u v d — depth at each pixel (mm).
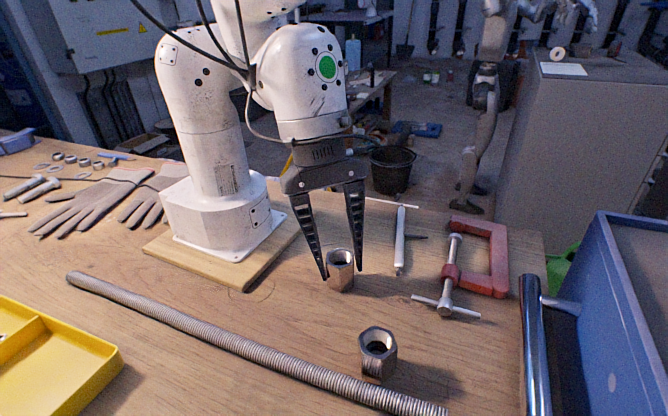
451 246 497
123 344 392
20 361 374
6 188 703
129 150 2641
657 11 4479
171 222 527
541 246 516
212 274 467
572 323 400
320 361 369
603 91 1220
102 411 331
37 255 526
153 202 629
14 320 420
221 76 407
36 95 2330
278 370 354
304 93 329
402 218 562
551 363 361
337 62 340
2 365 371
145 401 338
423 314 417
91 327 413
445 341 386
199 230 484
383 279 467
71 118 2483
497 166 2594
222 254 493
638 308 282
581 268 407
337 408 329
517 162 1458
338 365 365
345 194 415
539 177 1457
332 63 334
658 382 231
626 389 265
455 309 405
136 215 589
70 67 2235
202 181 461
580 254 420
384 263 493
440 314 410
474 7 5401
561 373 402
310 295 447
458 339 388
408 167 2174
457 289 449
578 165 1376
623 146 1284
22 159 819
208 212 460
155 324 414
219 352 381
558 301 389
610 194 1388
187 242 516
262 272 480
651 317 286
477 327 400
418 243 528
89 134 2619
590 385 325
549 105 1304
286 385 348
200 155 438
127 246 539
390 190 2249
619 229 384
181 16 3169
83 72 2258
